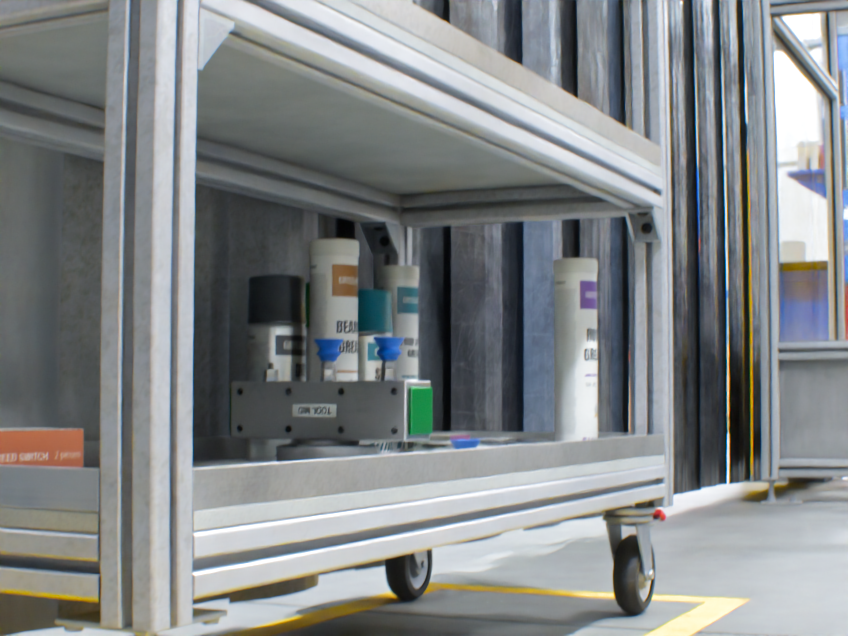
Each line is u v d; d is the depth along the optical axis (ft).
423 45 3.697
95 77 3.931
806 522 9.995
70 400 4.529
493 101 4.113
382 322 5.675
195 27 2.742
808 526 9.671
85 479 2.663
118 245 2.652
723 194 12.938
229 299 5.430
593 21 9.443
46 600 4.523
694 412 11.833
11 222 4.443
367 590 6.524
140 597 2.592
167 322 2.642
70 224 4.549
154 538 2.590
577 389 5.602
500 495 4.092
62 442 3.584
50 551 2.687
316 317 4.977
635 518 5.588
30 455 3.478
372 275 6.461
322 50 3.201
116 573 2.618
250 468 2.896
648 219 5.731
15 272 4.457
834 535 8.985
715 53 12.896
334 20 3.254
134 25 2.706
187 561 2.679
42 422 4.538
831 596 6.160
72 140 4.223
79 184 4.581
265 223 5.592
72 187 4.559
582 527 9.810
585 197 5.910
